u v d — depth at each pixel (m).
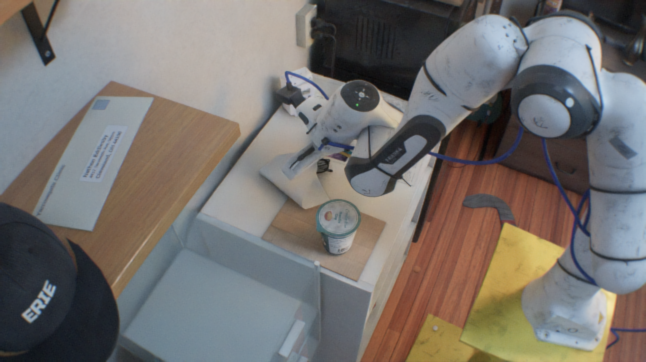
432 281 1.892
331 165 1.173
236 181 1.142
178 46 0.838
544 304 0.878
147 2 0.710
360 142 0.853
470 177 2.238
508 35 0.559
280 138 1.232
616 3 1.593
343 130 0.858
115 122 0.633
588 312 0.836
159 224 0.531
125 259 0.498
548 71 0.493
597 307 0.846
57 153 0.602
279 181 1.108
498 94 2.146
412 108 0.694
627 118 0.499
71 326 0.436
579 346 0.877
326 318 1.188
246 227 1.058
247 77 1.136
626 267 0.598
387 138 0.759
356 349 1.276
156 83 0.819
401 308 1.820
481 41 0.566
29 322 0.398
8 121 0.534
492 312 0.949
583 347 0.874
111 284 0.478
